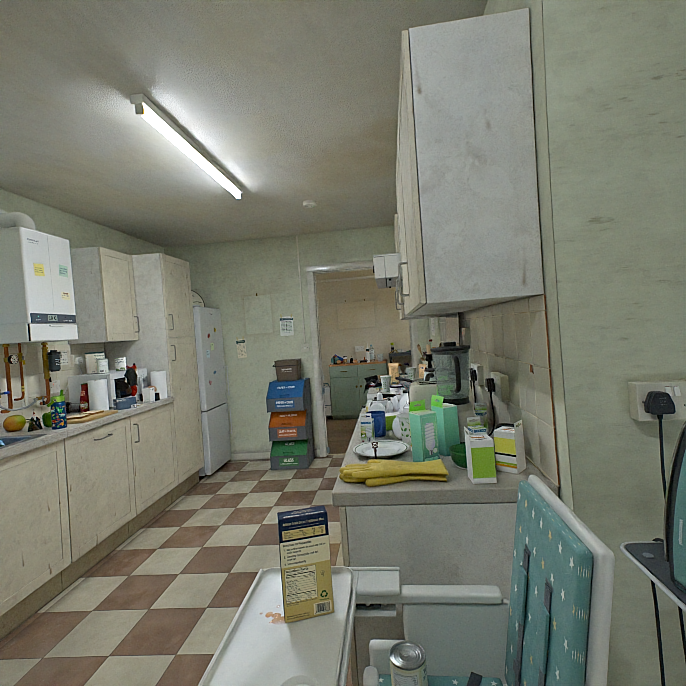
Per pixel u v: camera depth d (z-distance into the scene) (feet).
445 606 3.266
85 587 8.207
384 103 6.904
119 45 5.228
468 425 4.788
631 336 3.381
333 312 22.911
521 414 4.569
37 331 8.861
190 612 7.163
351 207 12.454
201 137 7.601
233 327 15.654
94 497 8.786
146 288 12.039
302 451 14.164
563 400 3.467
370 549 3.870
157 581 8.169
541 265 3.665
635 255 3.367
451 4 4.944
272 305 15.479
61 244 9.680
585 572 2.164
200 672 5.888
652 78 3.335
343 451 15.815
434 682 3.180
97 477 8.901
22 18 4.768
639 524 3.401
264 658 2.655
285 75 5.990
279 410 14.152
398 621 3.855
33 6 4.615
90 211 11.251
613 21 3.359
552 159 3.421
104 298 10.786
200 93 6.283
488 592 3.230
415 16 5.077
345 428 19.528
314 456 15.283
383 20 5.096
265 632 2.878
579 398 3.430
